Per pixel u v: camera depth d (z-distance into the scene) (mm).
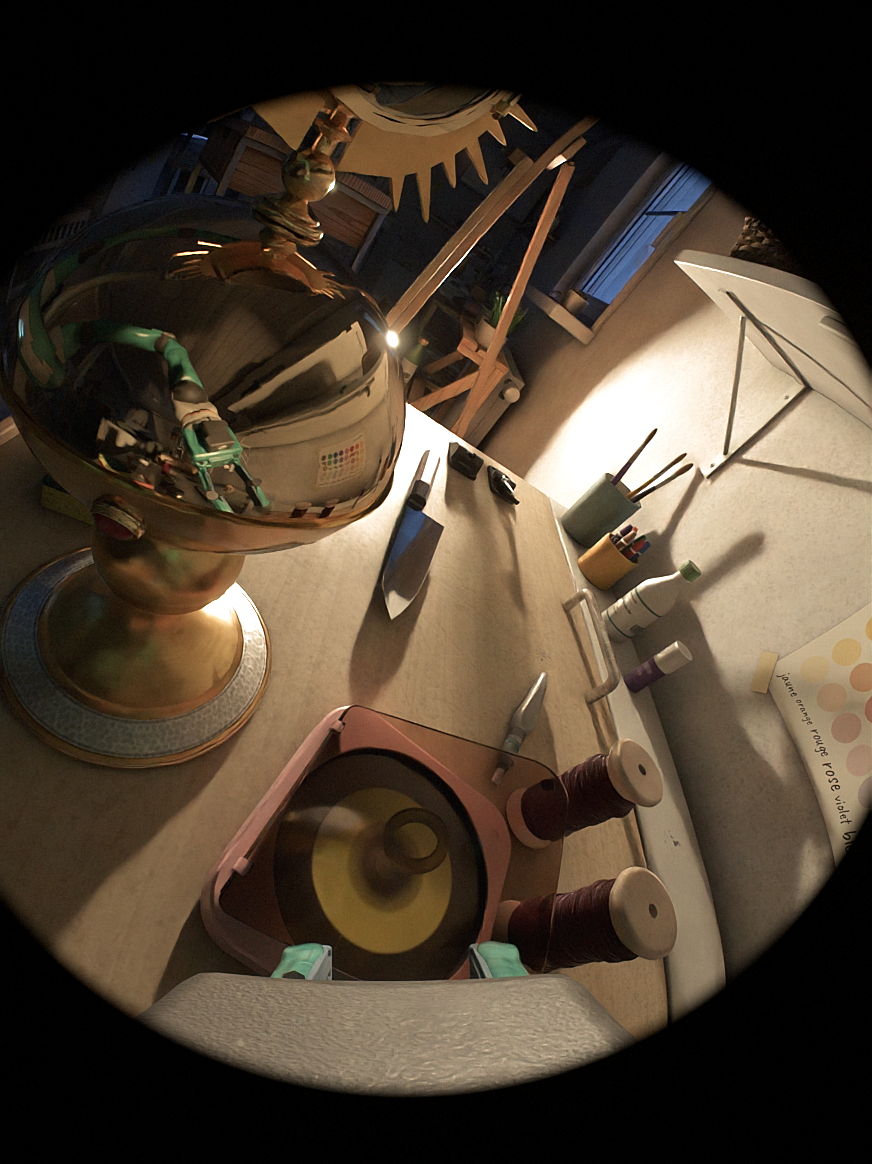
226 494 105
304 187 102
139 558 163
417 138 108
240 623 273
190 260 88
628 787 236
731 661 475
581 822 264
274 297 96
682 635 552
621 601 562
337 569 372
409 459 588
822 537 434
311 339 102
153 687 212
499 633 441
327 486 118
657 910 186
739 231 780
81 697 196
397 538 429
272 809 203
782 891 316
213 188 3149
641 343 975
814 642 397
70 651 200
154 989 149
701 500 621
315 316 103
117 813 186
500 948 109
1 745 174
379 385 122
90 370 86
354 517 137
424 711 325
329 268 111
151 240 87
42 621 206
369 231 1307
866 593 367
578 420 1088
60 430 92
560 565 635
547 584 572
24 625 203
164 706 213
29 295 89
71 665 198
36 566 234
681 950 300
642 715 493
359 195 1198
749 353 645
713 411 673
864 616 359
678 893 340
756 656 450
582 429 1048
